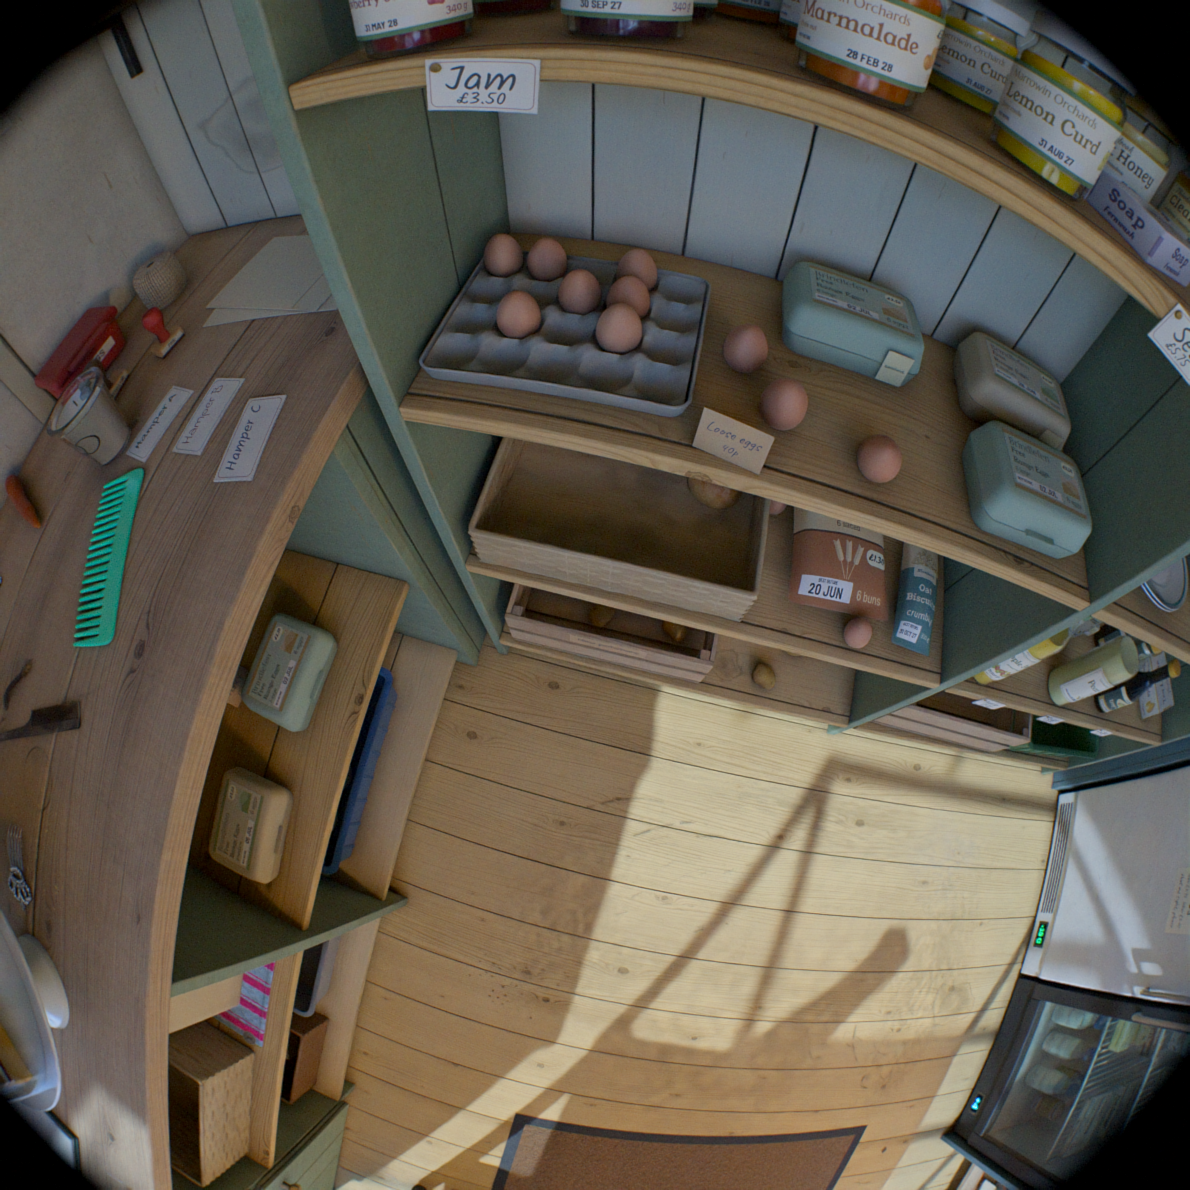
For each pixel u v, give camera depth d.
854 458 0.476
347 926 0.774
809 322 0.472
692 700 1.264
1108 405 0.392
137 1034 0.249
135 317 0.550
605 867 1.138
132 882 0.305
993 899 1.040
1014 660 0.647
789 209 0.470
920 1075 0.863
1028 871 1.054
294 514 0.445
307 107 0.198
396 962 1.051
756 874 1.122
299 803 0.721
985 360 0.448
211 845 0.628
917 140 0.153
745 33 0.207
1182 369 0.158
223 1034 0.561
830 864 1.120
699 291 0.532
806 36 0.137
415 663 1.178
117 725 0.352
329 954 0.896
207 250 0.594
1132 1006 0.456
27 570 0.410
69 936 0.275
